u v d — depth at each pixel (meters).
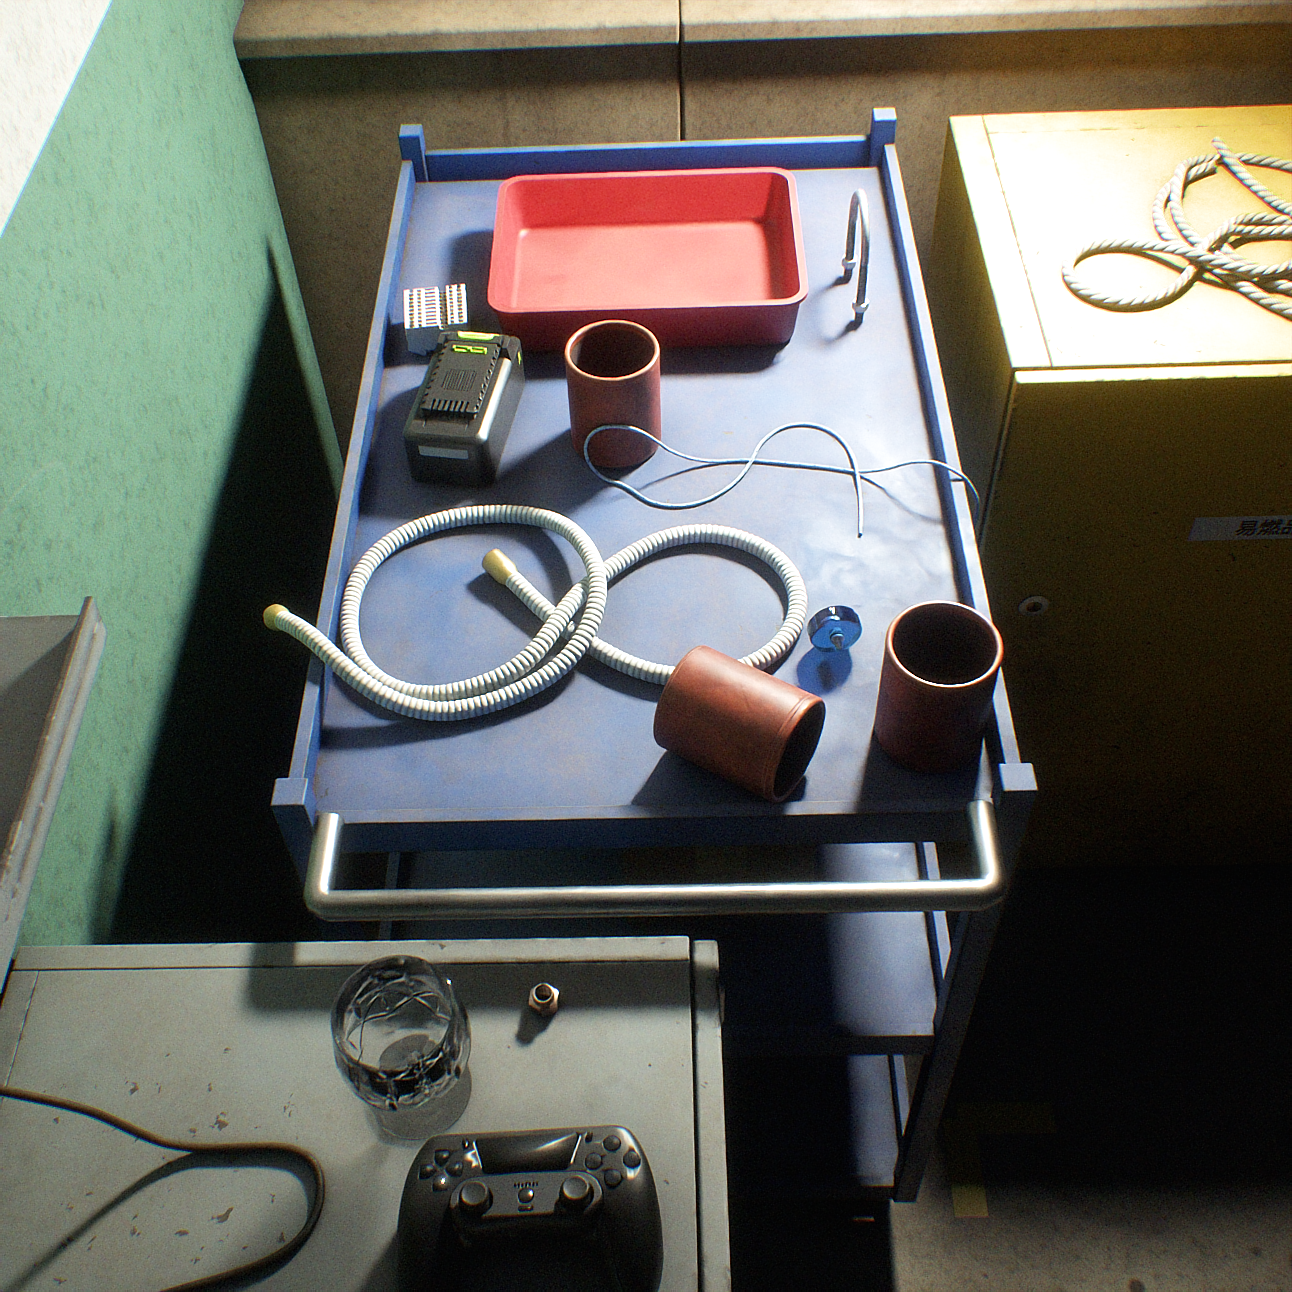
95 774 1.213
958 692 1.050
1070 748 1.823
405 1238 0.869
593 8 1.652
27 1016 1.017
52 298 1.148
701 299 1.509
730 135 1.754
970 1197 1.782
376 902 1.019
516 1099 0.965
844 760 1.138
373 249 1.876
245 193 1.683
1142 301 1.440
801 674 1.194
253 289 1.708
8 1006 1.022
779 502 1.321
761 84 1.705
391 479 1.360
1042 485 1.487
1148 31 1.655
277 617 1.217
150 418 1.360
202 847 1.481
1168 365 1.397
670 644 1.220
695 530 1.282
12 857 0.606
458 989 1.018
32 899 1.089
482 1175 0.887
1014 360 1.406
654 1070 0.974
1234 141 1.629
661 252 1.563
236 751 1.602
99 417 1.238
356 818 1.088
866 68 1.689
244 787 1.629
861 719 1.163
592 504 1.329
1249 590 1.604
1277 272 1.446
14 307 1.081
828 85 1.705
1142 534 1.540
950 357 1.706
